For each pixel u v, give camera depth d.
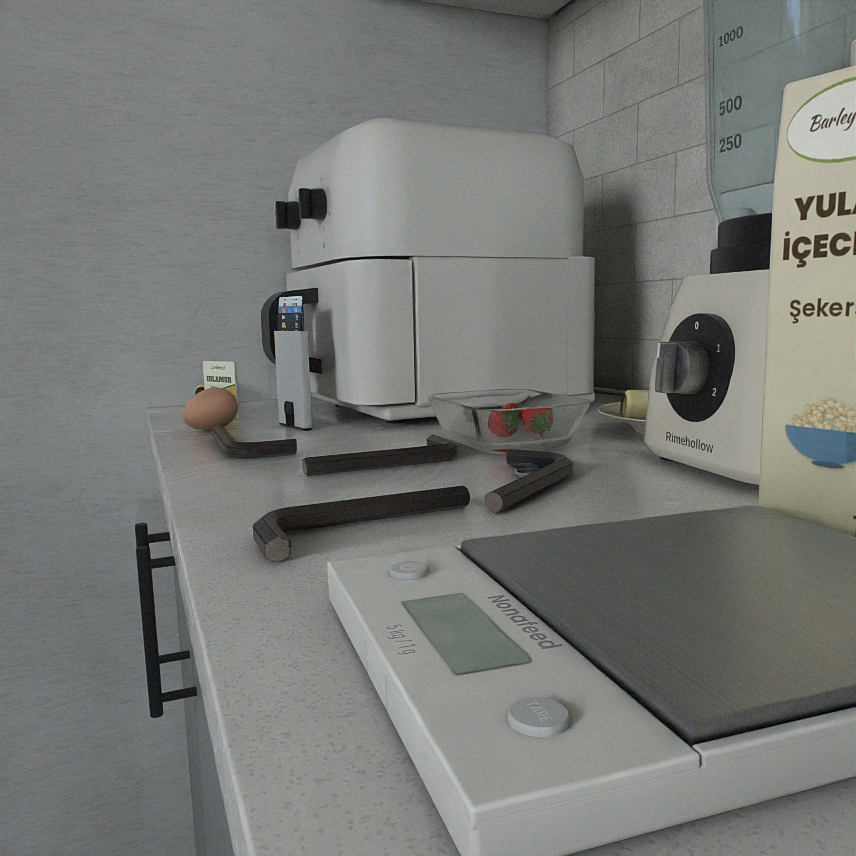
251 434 0.741
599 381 1.077
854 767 0.179
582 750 0.166
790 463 0.360
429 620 0.237
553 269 0.810
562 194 0.801
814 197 0.337
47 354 0.937
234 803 0.189
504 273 0.784
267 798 0.181
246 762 0.196
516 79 1.124
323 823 0.172
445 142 0.742
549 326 0.817
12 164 0.896
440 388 0.768
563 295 0.820
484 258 0.772
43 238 0.918
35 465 0.949
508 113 1.127
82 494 0.975
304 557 0.361
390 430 0.747
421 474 0.541
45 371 0.939
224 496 0.488
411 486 0.504
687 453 0.516
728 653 0.202
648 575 0.262
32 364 0.933
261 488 0.508
